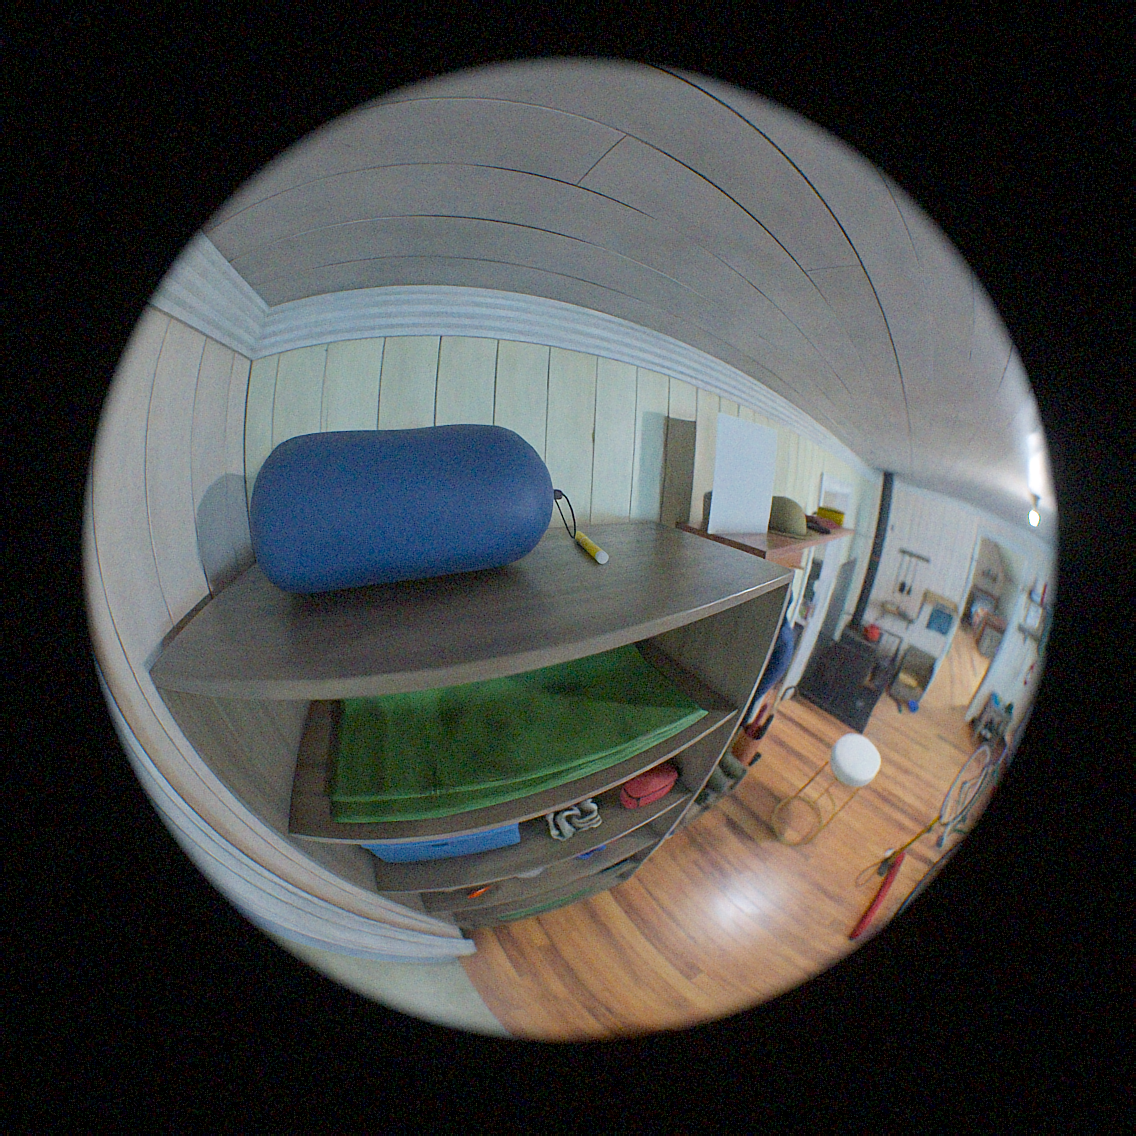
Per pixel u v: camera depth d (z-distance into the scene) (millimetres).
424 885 303
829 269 170
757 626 469
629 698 547
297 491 188
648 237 244
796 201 88
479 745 417
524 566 392
